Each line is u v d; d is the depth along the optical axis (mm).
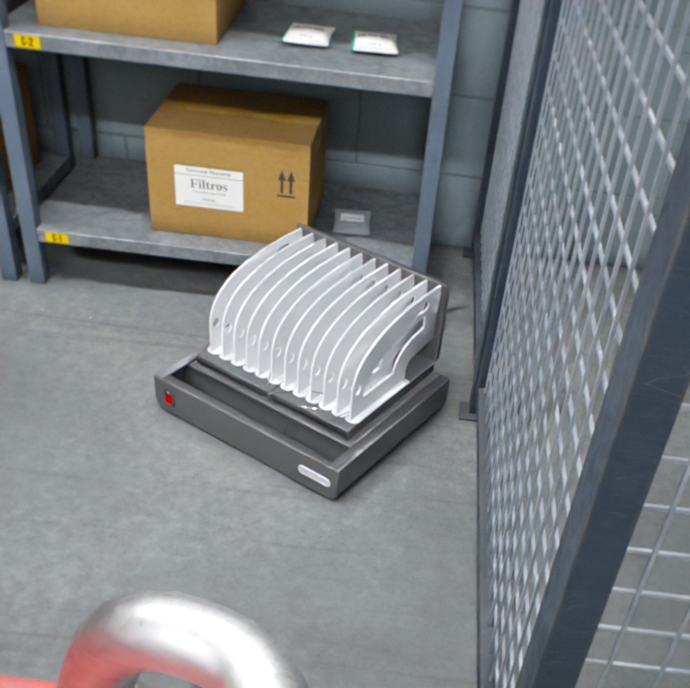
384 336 1644
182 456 1716
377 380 1770
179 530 1567
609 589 762
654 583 1576
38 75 2273
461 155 2323
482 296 2138
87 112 2287
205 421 1754
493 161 2285
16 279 2136
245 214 2057
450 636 1444
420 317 1737
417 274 1775
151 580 1475
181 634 234
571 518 793
